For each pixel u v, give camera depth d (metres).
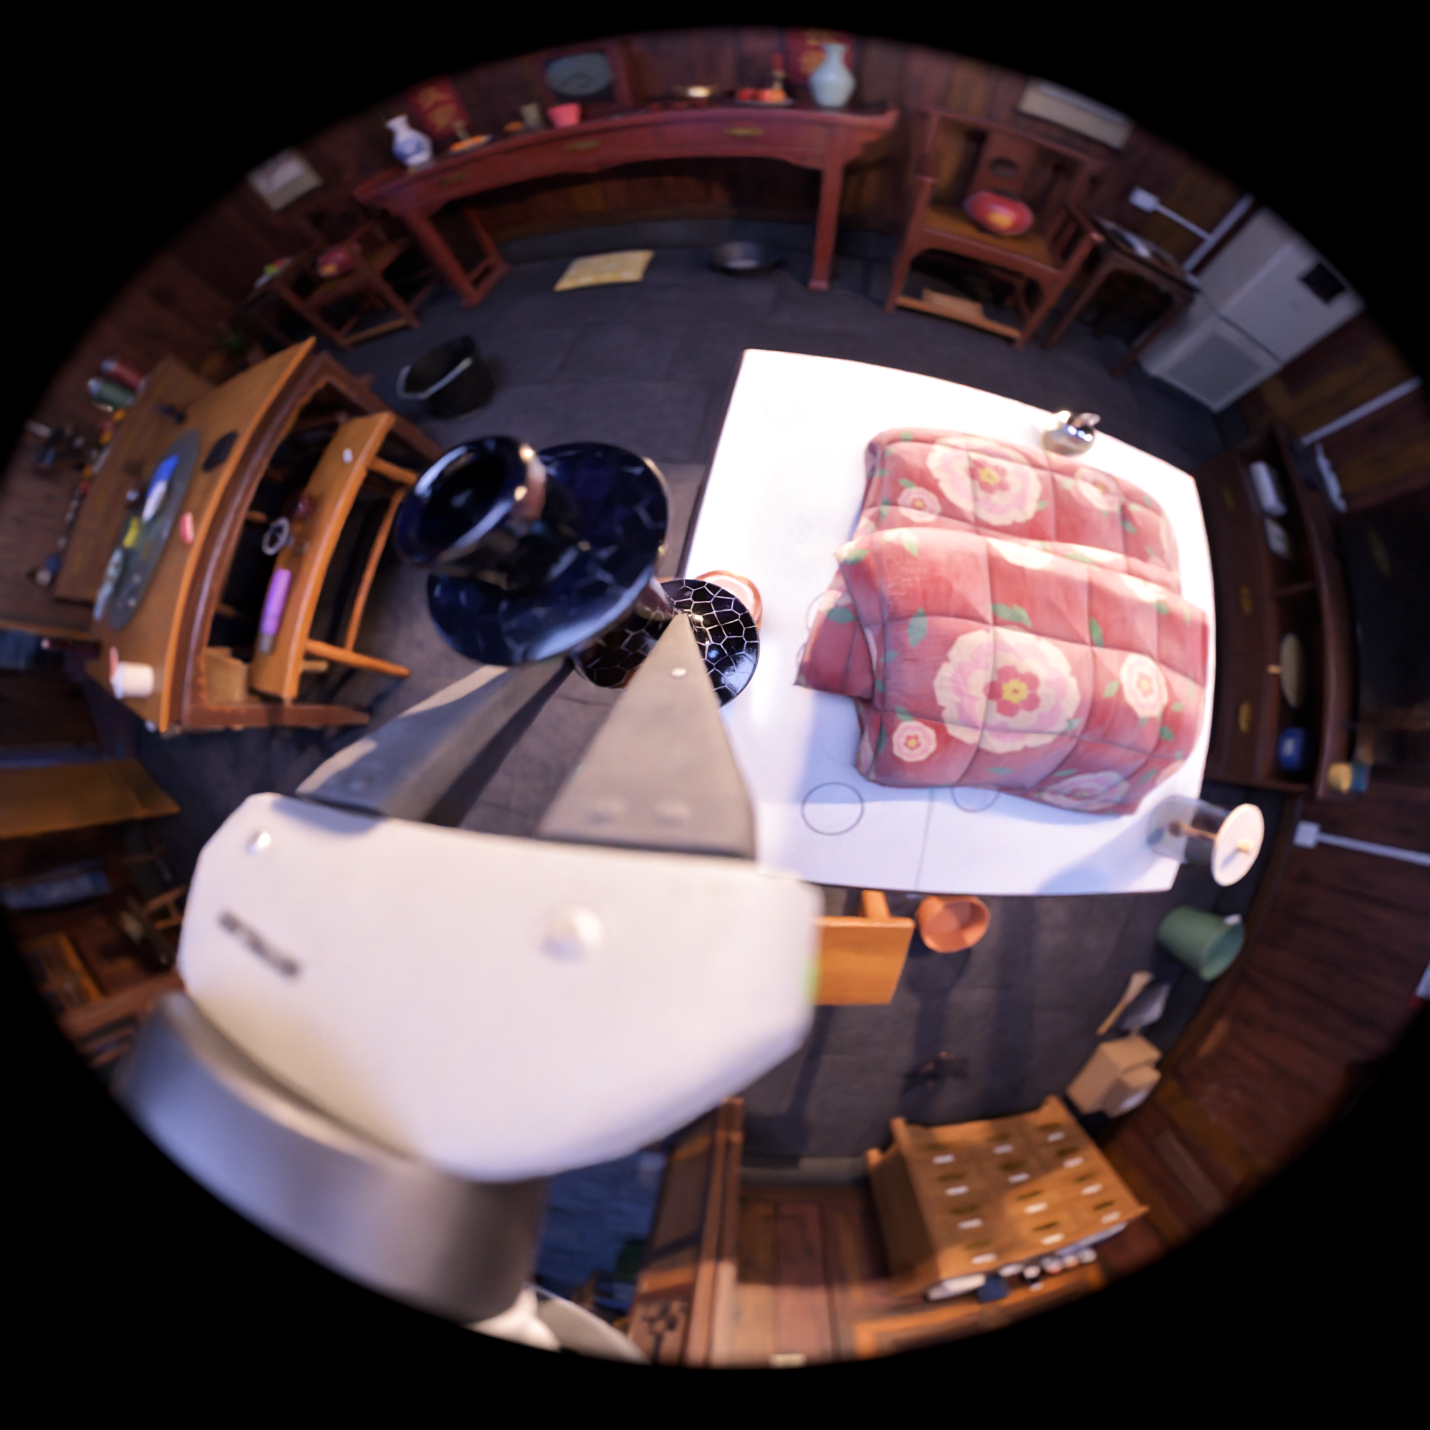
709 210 1.052
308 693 1.286
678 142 0.508
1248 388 0.841
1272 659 0.865
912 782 0.408
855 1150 1.127
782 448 0.492
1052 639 0.359
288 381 0.553
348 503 0.848
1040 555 0.367
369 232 0.744
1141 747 0.346
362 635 1.282
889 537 0.377
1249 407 0.910
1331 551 0.606
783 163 0.737
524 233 1.117
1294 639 0.856
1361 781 0.521
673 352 1.281
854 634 0.411
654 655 0.128
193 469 0.531
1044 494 0.404
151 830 1.326
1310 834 0.741
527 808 1.234
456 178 0.499
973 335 1.244
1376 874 0.396
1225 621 1.087
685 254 1.314
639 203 1.006
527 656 0.093
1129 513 0.398
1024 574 0.366
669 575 1.244
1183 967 1.102
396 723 0.098
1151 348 1.063
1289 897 0.749
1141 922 1.133
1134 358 1.037
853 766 0.475
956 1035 1.148
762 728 0.480
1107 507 0.400
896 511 0.407
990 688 0.355
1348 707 0.588
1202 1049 0.744
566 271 1.336
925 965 1.169
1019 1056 1.126
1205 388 1.022
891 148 0.553
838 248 1.240
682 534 1.247
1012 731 0.364
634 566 0.091
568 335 1.306
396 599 1.280
